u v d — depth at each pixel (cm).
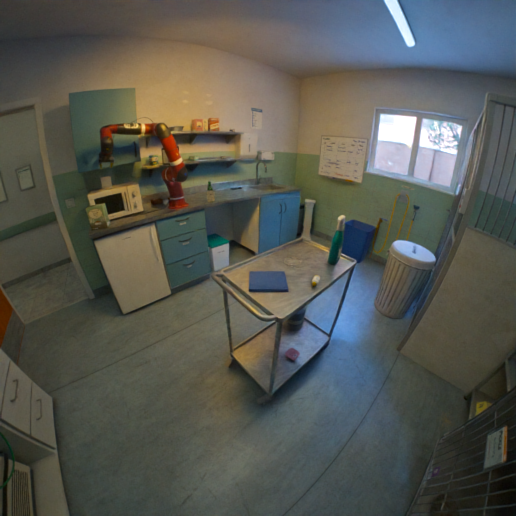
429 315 117.1
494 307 78.5
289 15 102.8
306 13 97.5
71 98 89.3
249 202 248.9
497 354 77.8
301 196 351.6
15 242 182.7
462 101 122.0
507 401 37.4
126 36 104.3
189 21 105.8
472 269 87.3
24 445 43.8
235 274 100.6
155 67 139.2
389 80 171.5
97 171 151.9
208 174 237.4
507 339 72.0
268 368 124.0
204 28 120.2
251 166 275.4
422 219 211.3
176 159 138.7
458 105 127.5
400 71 156.0
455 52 83.9
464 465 49.1
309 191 334.8
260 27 123.7
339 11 87.7
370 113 210.1
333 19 99.8
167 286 195.1
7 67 52.8
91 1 50.9
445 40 76.3
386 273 174.5
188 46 145.6
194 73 166.7
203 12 96.0
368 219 271.4
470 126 127.7
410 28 80.3
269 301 83.8
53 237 227.4
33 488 35.9
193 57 155.8
